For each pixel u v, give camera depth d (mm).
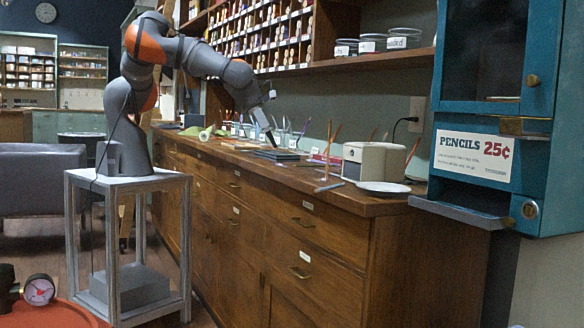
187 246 2130
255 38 2147
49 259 2942
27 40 7205
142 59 1651
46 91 7460
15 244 3184
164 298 2147
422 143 1419
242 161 1664
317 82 2010
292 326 1399
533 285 1101
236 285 1865
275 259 1489
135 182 1862
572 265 1009
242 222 1766
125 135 1963
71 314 745
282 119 2342
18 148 3354
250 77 1660
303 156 1751
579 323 991
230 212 1894
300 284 1331
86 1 7555
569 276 1015
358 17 1698
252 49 2165
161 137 3286
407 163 1376
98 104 7876
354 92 1753
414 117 1423
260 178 1594
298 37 1734
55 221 3859
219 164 2021
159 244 3432
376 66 1472
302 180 1248
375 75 1631
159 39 1628
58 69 7488
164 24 1669
